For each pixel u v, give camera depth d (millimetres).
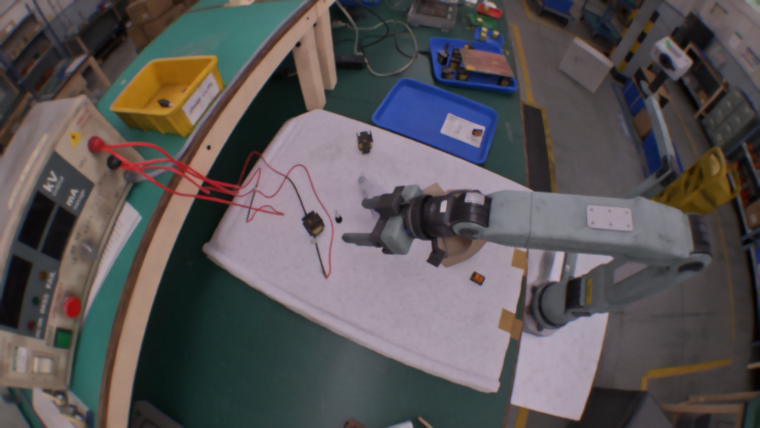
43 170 149
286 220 643
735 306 1236
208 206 687
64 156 177
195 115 352
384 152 734
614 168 1766
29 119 183
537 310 652
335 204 665
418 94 881
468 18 1174
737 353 1031
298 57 646
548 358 684
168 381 482
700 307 1273
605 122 1992
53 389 139
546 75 2192
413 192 444
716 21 1651
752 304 1215
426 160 729
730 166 941
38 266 150
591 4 3672
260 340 554
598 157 1798
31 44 1189
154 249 303
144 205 303
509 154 795
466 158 742
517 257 624
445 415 502
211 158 398
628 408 762
